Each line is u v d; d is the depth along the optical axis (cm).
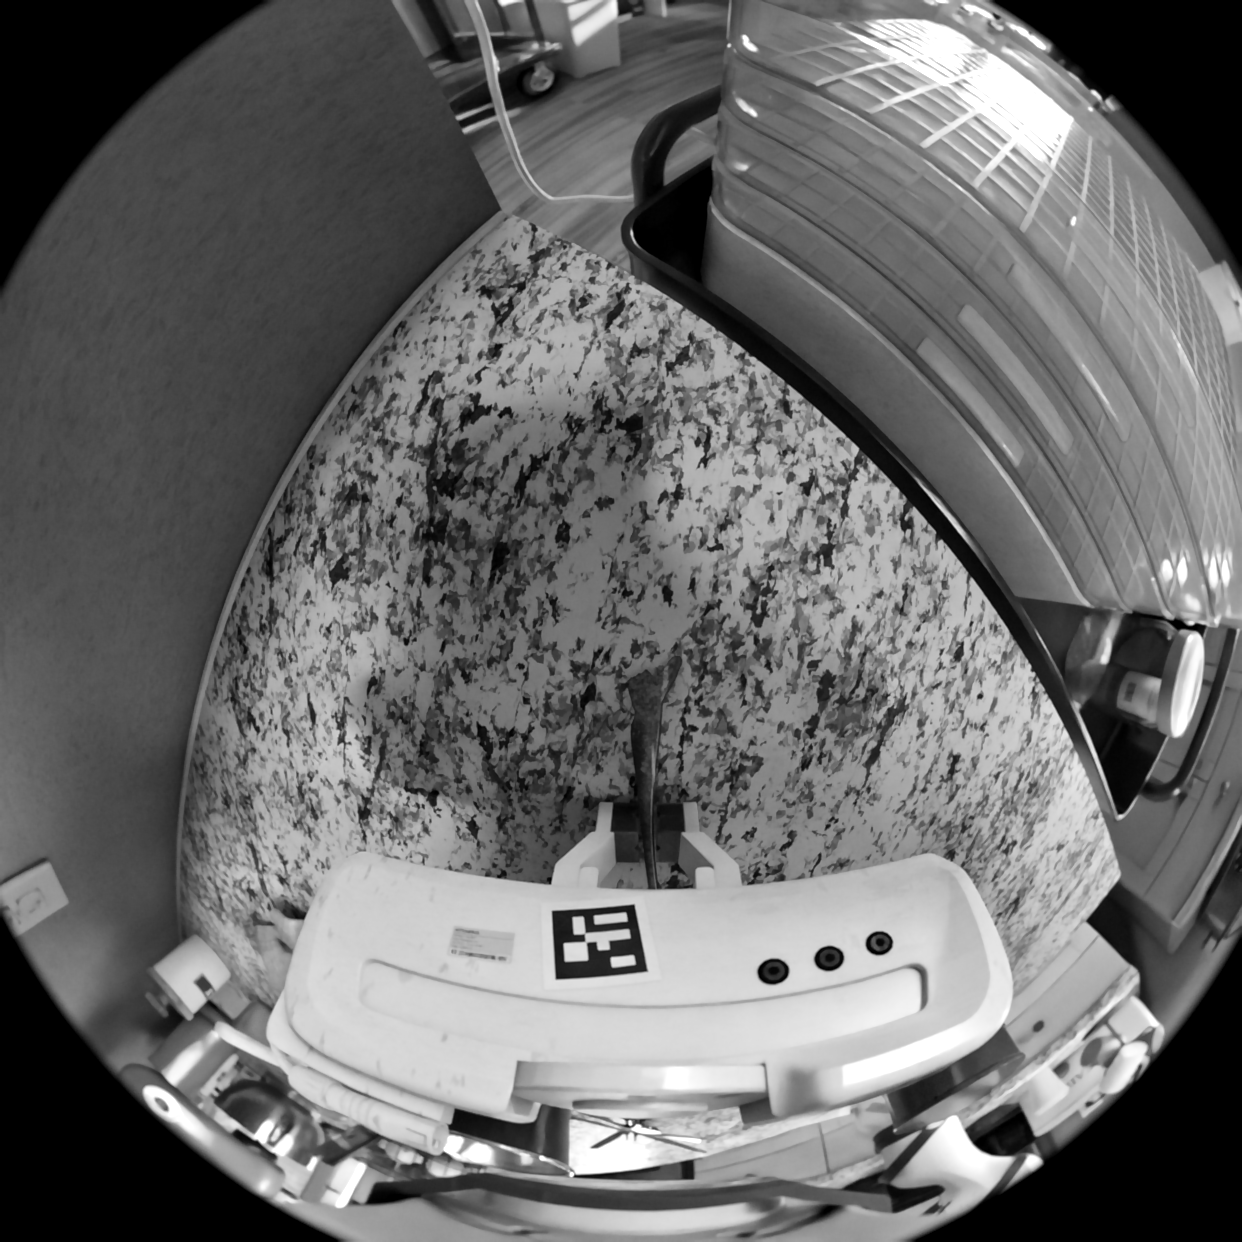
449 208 12.6
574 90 92.8
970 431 16.7
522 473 15.8
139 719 13.2
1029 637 18.8
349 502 16.3
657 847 14.7
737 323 18.8
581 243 100.6
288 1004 5.5
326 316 12.4
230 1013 25.1
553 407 15.5
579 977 8.2
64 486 5.1
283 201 6.7
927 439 20.3
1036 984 40.0
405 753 17.0
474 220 14.2
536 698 16.4
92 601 8.2
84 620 7.9
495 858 17.2
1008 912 15.9
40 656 5.5
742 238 16.8
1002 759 15.3
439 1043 5.9
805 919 9.4
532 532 15.9
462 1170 21.9
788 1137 48.0
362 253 11.3
